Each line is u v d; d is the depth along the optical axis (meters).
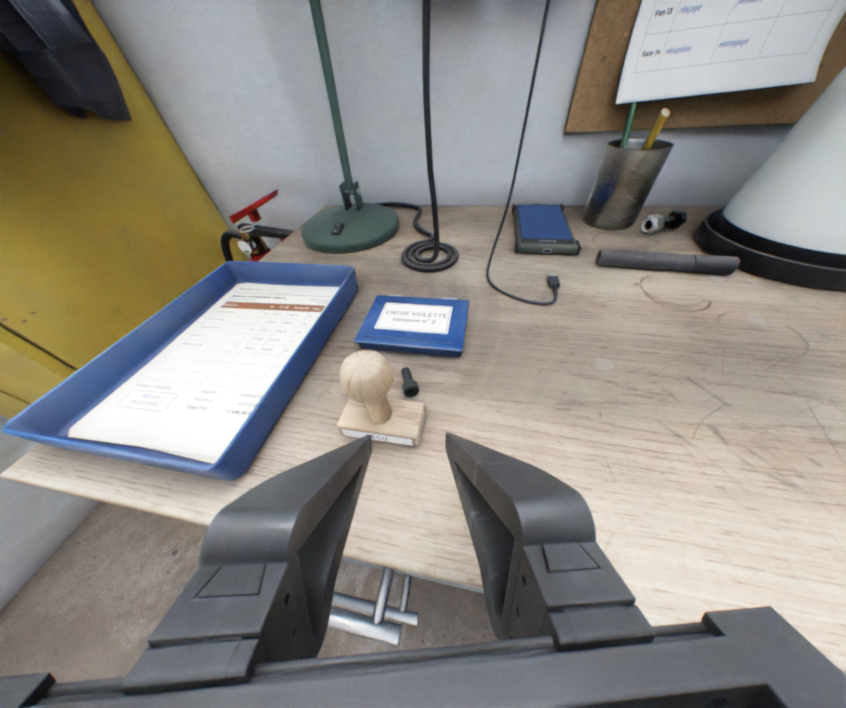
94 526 0.854
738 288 0.281
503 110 0.393
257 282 0.339
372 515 0.157
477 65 0.365
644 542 0.141
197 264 0.558
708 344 0.231
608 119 0.373
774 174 0.274
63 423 0.205
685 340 0.236
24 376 0.418
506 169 0.446
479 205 0.488
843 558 0.132
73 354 0.396
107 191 0.416
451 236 0.407
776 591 0.126
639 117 0.366
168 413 0.208
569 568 0.059
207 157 0.516
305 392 0.221
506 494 0.071
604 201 0.371
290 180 0.520
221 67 0.413
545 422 0.191
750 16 0.292
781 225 0.272
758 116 0.347
